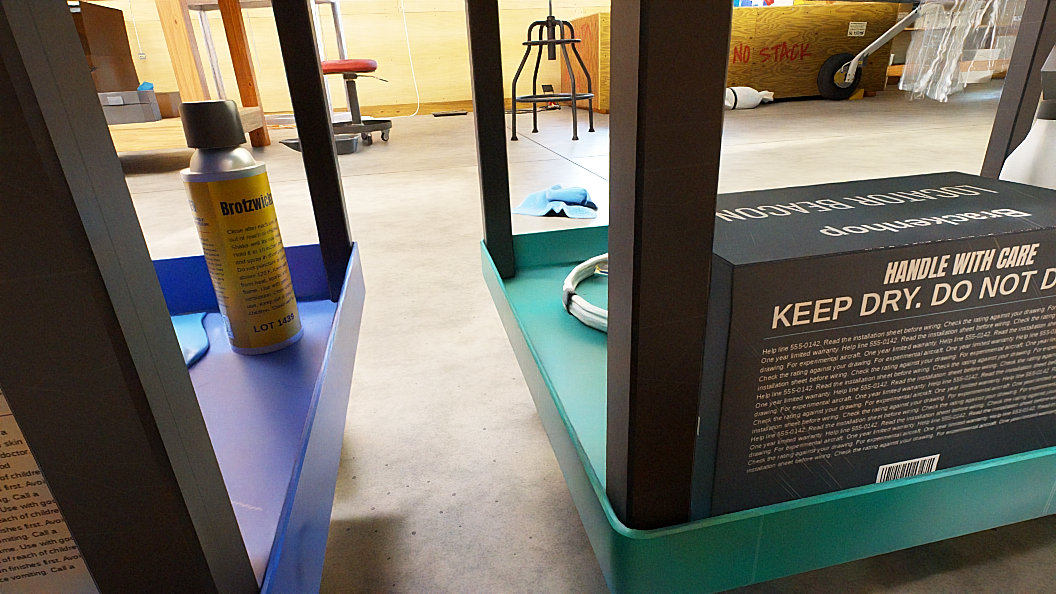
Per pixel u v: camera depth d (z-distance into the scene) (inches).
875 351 9.57
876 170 72.31
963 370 10.19
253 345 18.33
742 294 8.55
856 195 11.85
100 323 4.87
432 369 29.76
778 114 142.21
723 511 10.26
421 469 22.37
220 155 16.45
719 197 12.23
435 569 17.87
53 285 4.68
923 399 10.25
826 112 141.37
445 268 44.66
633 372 7.75
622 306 7.75
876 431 10.32
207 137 16.13
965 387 10.37
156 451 5.45
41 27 4.41
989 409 10.75
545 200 61.07
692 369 7.89
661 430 8.19
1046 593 16.12
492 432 24.41
